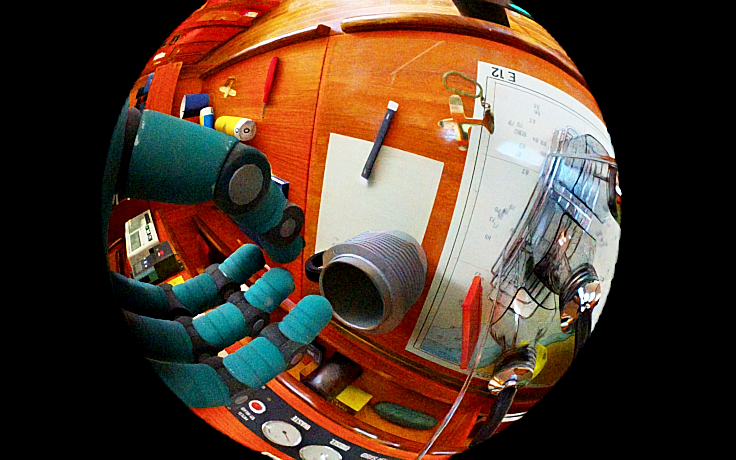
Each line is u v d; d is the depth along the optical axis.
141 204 0.541
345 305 0.274
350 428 0.189
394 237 0.273
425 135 0.262
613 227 0.125
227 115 0.504
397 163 0.290
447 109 0.240
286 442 0.150
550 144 0.177
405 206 0.297
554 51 0.112
